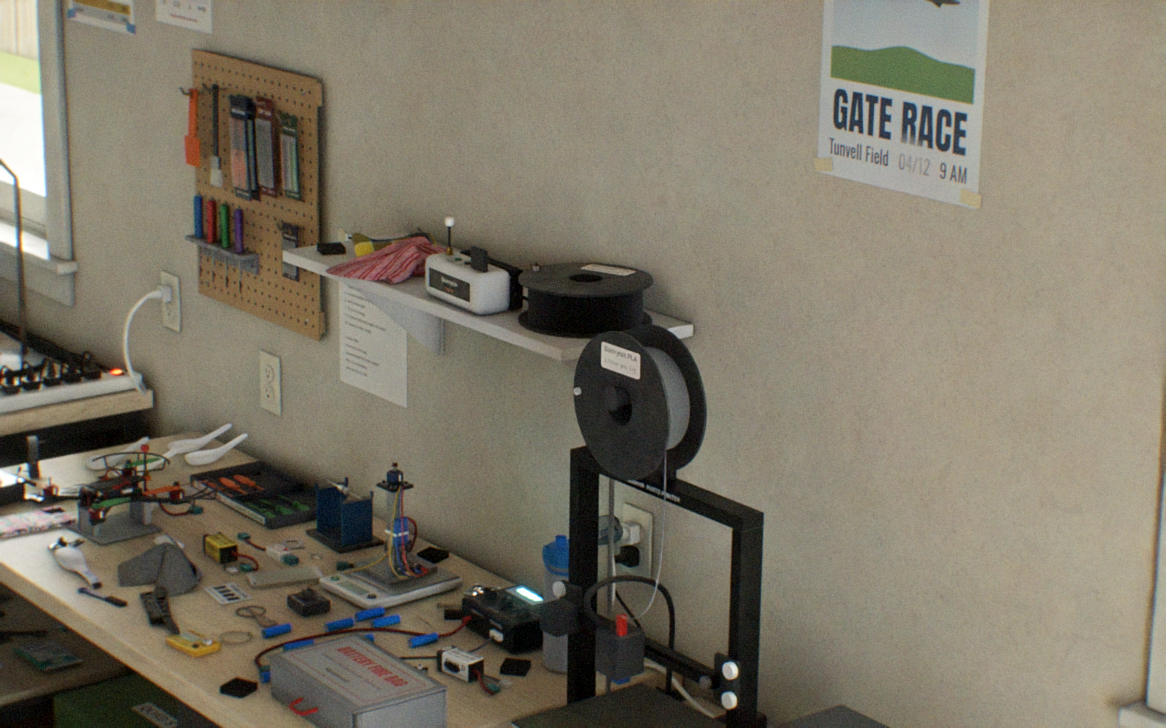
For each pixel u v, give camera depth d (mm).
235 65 4572
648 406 3216
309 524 4398
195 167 4752
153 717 4666
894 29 3252
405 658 3804
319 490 4322
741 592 3224
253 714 3597
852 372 3418
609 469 3304
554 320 3600
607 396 3255
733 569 3223
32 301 5477
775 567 3612
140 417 5076
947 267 3243
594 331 3593
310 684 3542
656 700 3502
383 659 3631
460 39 4032
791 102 3431
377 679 3559
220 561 4193
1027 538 3205
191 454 4737
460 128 4071
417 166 4189
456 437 4223
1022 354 3162
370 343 4393
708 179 3596
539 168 3916
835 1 3330
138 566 4106
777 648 3637
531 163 3931
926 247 3268
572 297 3580
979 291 3205
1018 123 3107
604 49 3740
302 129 4421
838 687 3544
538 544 4080
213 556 4213
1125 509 3066
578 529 3485
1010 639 3258
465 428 4197
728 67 3523
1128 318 3015
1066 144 3050
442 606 4023
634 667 3353
